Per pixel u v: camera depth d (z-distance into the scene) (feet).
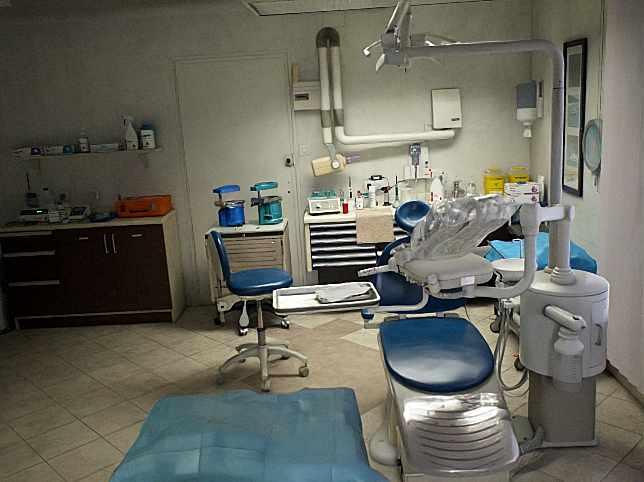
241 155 17.112
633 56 10.250
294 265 17.771
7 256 16.328
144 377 13.501
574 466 9.428
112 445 10.840
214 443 5.599
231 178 17.260
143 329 16.455
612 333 11.549
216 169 17.214
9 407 12.492
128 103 16.872
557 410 9.702
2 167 17.341
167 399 6.451
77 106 16.922
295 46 16.443
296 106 16.549
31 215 16.640
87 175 17.335
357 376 12.912
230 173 17.230
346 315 16.561
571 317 8.745
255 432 5.703
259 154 17.095
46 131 17.091
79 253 16.360
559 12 14.200
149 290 16.542
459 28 16.248
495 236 15.757
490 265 8.589
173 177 17.291
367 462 5.906
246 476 5.468
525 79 16.493
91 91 16.824
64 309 16.716
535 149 16.489
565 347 8.808
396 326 11.185
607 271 11.635
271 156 17.099
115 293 16.582
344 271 17.317
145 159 17.096
